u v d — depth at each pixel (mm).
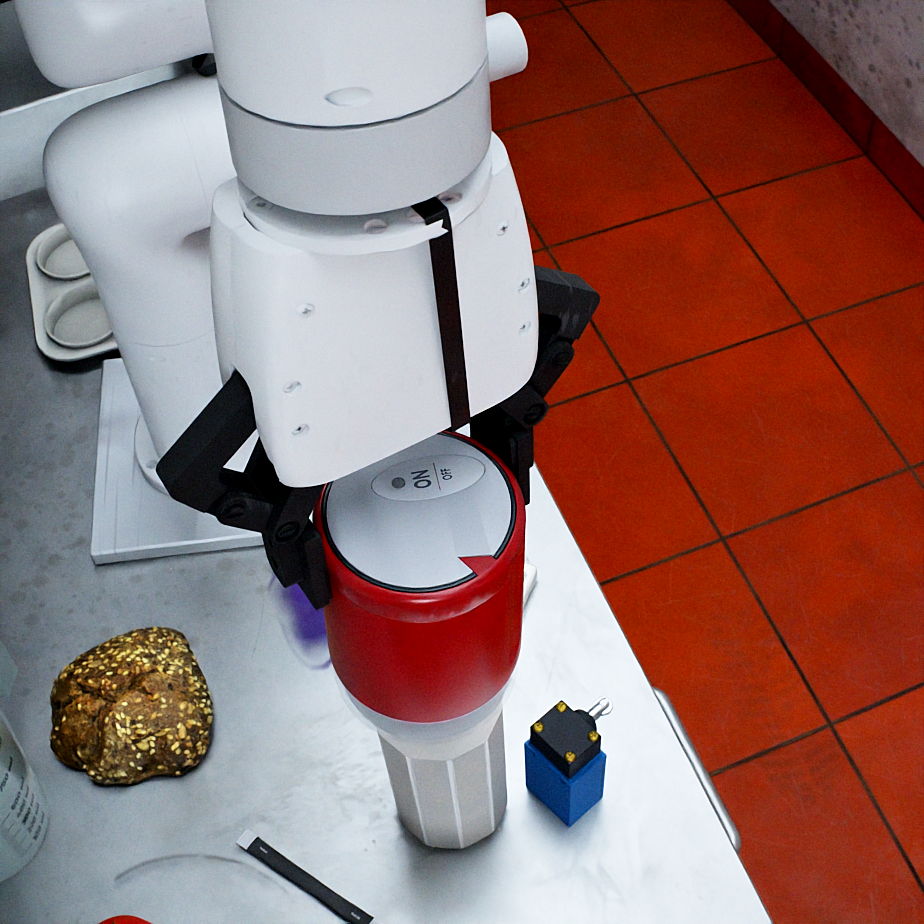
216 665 947
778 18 2634
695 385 2185
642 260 2358
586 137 2562
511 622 529
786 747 1804
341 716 918
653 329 2261
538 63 2709
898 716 1819
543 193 2474
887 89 2347
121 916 801
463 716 573
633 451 2114
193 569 996
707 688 1866
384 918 832
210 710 910
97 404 1096
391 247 376
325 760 900
